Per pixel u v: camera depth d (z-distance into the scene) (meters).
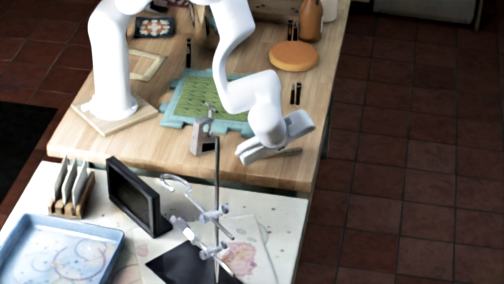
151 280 2.095
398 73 4.369
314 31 2.887
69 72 4.302
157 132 2.515
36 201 2.303
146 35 2.916
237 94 2.170
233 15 2.163
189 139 2.494
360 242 3.430
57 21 4.685
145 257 2.154
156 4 3.019
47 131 3.928
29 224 2.226
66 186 2.246
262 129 2.141
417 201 3.624
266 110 2.147
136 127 2.531
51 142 2.466
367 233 3.471
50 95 4.146
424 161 3.832
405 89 4.261
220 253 2.173
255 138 2.292
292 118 2.289
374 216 3.547
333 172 3.758
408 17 4.810
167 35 2.910
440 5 4.640
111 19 2.368
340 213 3.557
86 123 2.540
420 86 4.285
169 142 2.481
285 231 2.242
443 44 4.600
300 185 2.373
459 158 3.852
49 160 3.769
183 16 3.028
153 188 2.358
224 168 2.398
